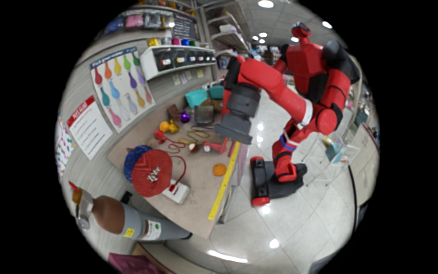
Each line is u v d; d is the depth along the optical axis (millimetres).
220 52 958
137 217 306
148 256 265
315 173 941
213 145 394
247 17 791
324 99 158
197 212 235
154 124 585
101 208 136
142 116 502
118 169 372
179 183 288
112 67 195
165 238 431
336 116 129
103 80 182
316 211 586
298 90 365
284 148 575
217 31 904
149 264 186
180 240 696
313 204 670
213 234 748
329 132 154
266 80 184
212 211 233
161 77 550
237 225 791
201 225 206
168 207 250
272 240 570
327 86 136
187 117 610
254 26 1200
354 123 1256
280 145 618
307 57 164
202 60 723
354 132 1018
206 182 305
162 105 618
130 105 396
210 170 337
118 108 331
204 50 728
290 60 284
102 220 106
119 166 367
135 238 225
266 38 2020
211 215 225
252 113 238
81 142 137
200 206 248
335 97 115
